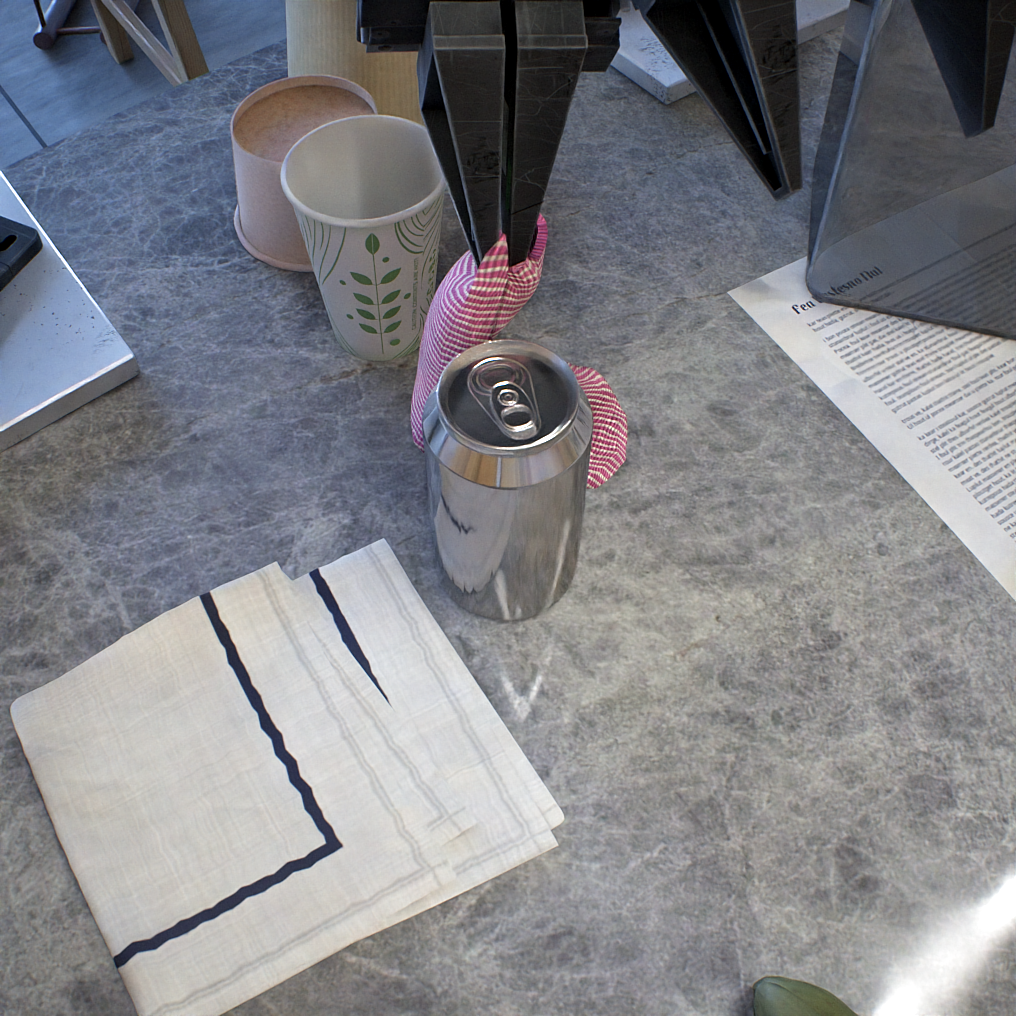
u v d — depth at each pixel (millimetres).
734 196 686
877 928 451
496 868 462
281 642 513
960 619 530
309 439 581
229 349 613
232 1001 428
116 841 460
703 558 546
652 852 469
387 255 535
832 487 570
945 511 563
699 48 356
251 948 439
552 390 442
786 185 354
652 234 666
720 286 644
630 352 615
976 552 550
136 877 452
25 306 607
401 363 609
